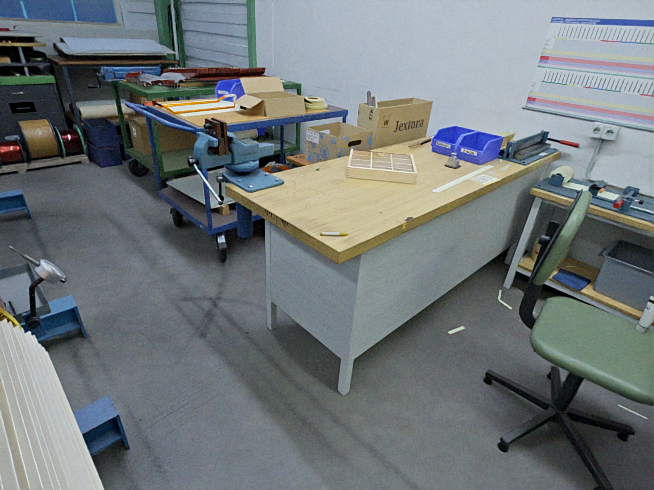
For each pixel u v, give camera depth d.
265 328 2.084
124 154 4.174
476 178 1.868
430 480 1.434
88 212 3.138
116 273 2.438
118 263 2.535
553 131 2.460
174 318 2.110
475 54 2.664
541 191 2.195
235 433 1.549
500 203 2.154
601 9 2.114
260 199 1.500
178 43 5.583
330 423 1.612
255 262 2.642
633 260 2.275
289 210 1.429
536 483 1.449
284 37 4.000
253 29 4.271
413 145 2.249
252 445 1.510
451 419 1.664
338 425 1.607
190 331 2.031
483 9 2.542
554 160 2.387
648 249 2.211
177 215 2.907
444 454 1.525
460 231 1.915
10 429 0.401
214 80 3.390
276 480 1.401
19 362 0.504
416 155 2.152
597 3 2.119
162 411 1.615
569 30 2.243
